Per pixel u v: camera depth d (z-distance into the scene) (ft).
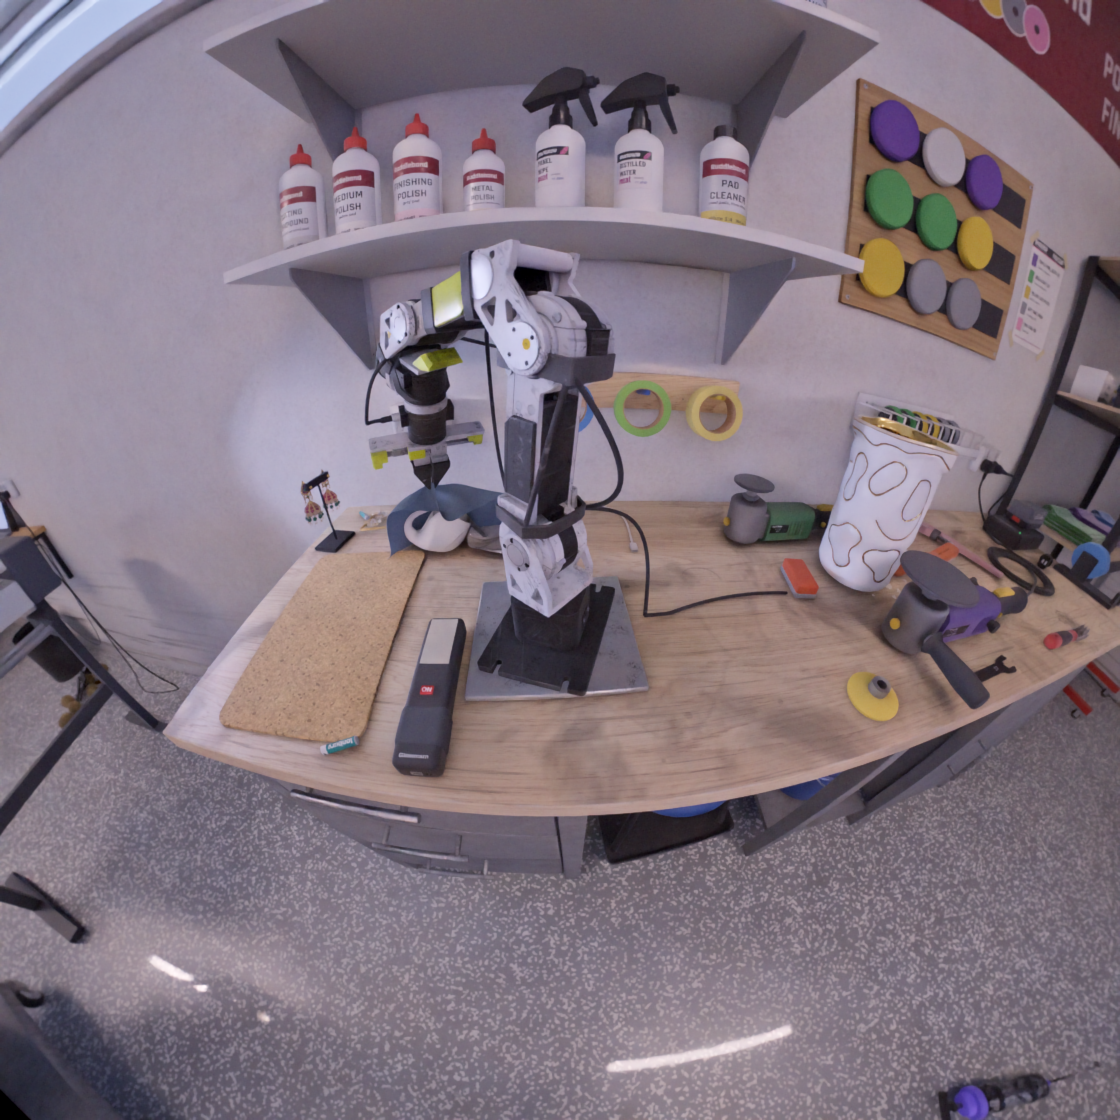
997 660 1.141
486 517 1.958
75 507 2.277
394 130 1.228
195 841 2.122
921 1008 1.064
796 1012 1.366
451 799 0.892
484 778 0.959
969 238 1.331
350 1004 1.397
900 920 1.744
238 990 1.191
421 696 1.096
